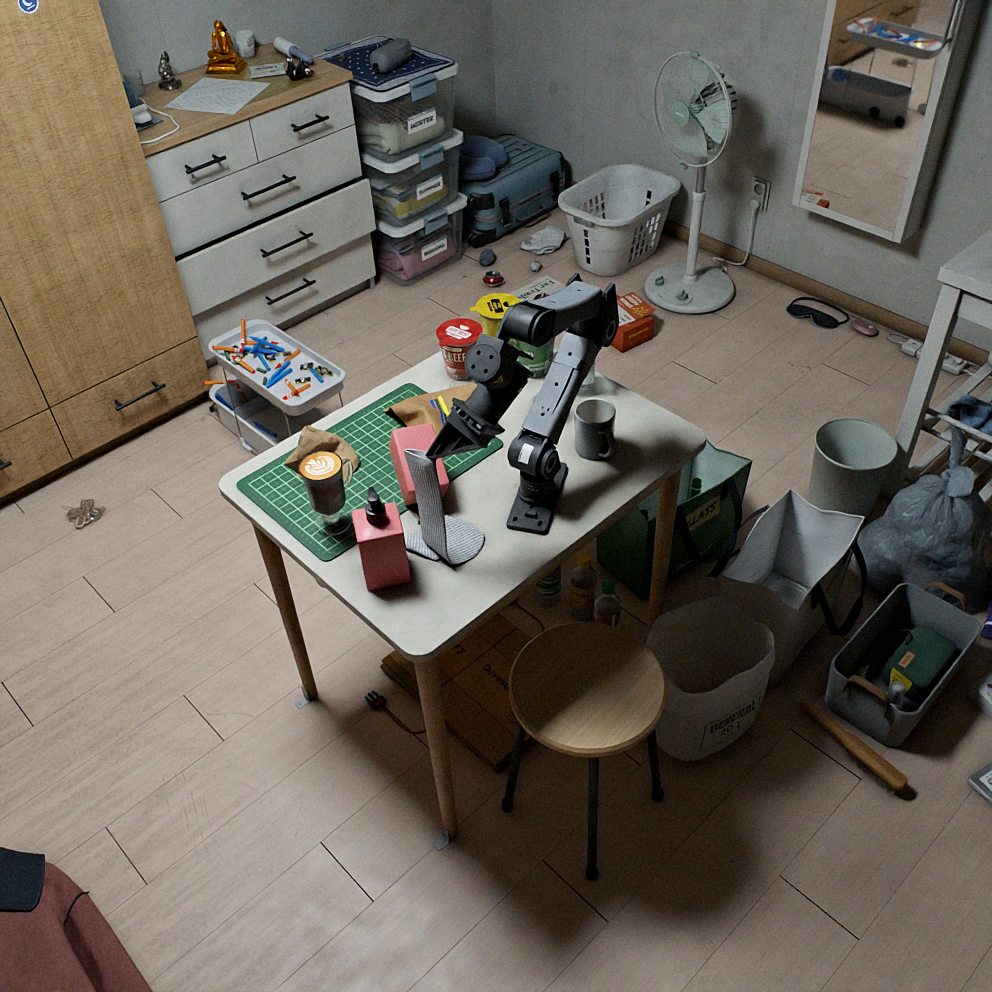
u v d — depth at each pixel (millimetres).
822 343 3391
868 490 2623
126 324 2918
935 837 2087
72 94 2497
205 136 2970
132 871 2109
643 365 3343
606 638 1947
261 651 2525
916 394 2572
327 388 2731
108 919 2035
